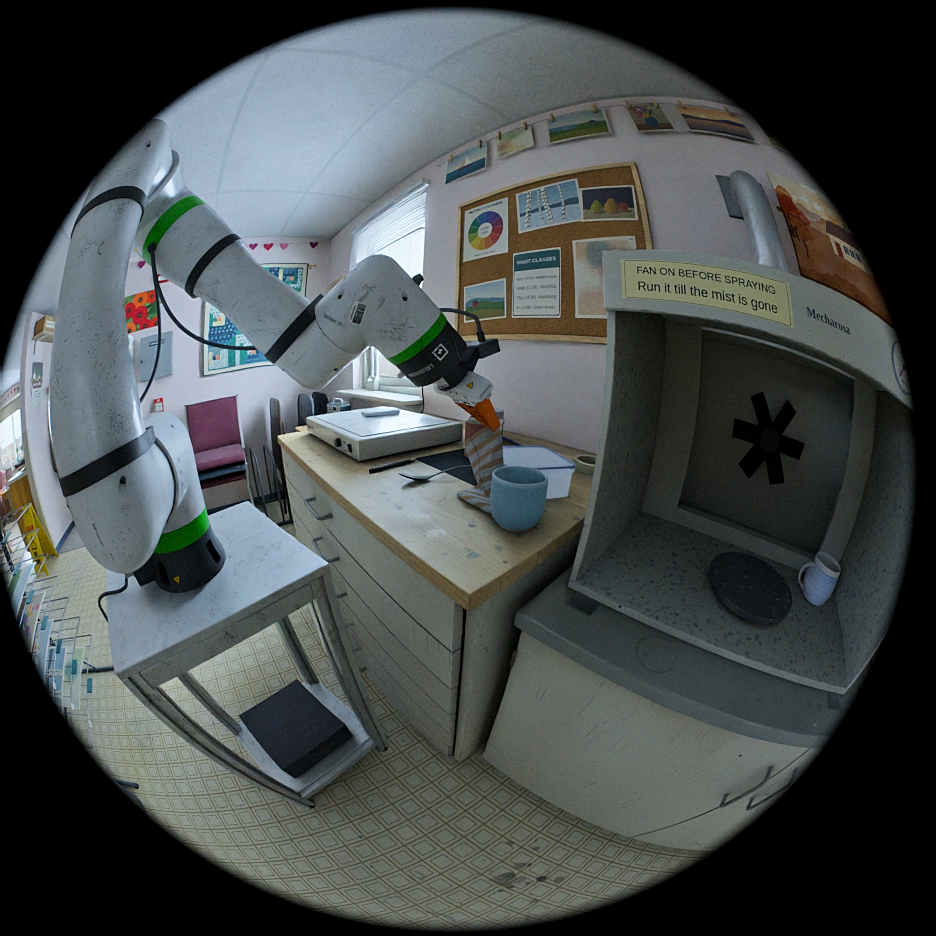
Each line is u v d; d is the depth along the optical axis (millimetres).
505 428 1177
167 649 203
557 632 344
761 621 228
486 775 610
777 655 174
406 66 276
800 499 383
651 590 380
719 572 348
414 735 764
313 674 793
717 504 590
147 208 104
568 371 927
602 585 406
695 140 239
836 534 222
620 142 447
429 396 1477
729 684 189
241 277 280
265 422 2250
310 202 1334
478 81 385
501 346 1101
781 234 226
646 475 584
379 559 523
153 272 187
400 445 825
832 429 275
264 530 502
